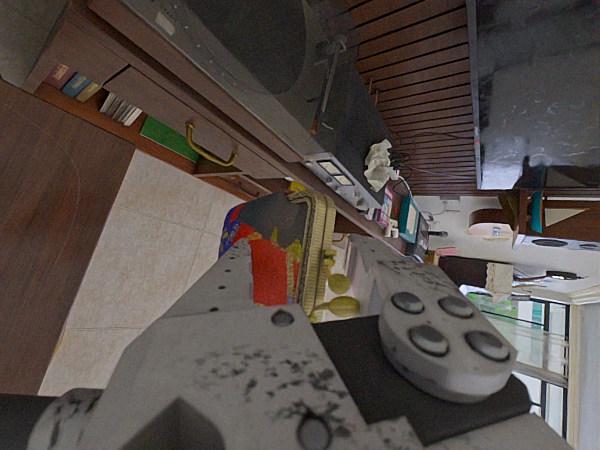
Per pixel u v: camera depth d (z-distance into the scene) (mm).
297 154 601
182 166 981
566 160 866
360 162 754
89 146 217
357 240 116
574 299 4338
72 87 656
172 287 1083
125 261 937
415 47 712
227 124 521
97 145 221
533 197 1154
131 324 967
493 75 624
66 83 648
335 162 652
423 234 1845
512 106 701
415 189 1634
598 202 1069
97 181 223
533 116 717
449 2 588
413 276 63
